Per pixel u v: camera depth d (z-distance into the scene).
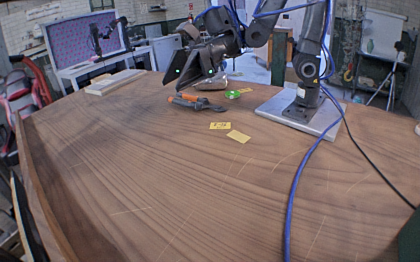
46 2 1.983
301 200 0.257
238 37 0.429
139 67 4.193
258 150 0.367
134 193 0.290
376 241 0.172
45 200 0.244
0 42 1.539
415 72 1.883
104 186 0.303
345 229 0.201
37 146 0.427
